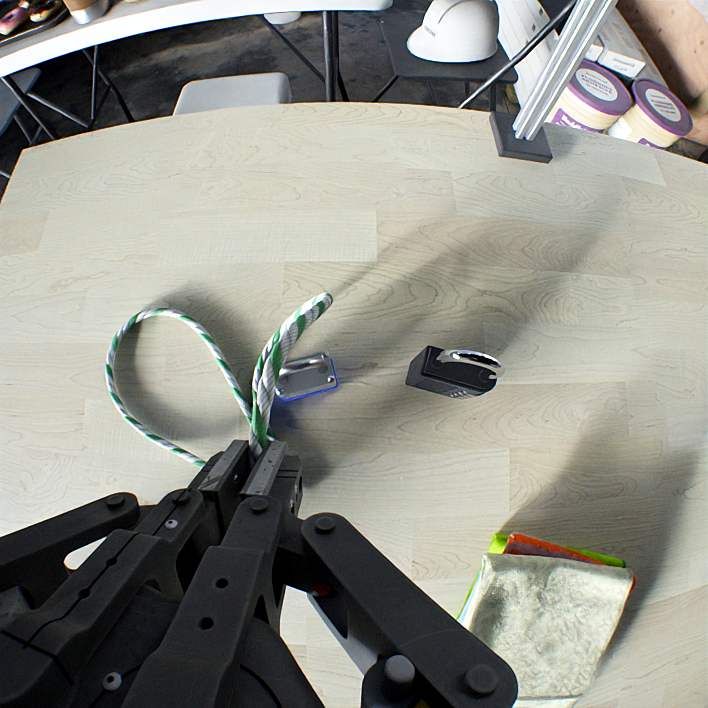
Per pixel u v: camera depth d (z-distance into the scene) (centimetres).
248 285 28.0
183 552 8.3
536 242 28.9
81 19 47.1
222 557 6.1
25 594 5.9
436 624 5.1
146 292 28.0
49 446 25.2
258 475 10.2
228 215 29.5
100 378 26.5
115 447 25.3
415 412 25.9
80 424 25.7
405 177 30.2
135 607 5.1
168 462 25.1
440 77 77.9
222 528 9.6
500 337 27.1
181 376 26.5
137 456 25.2
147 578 5.8
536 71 109.7
